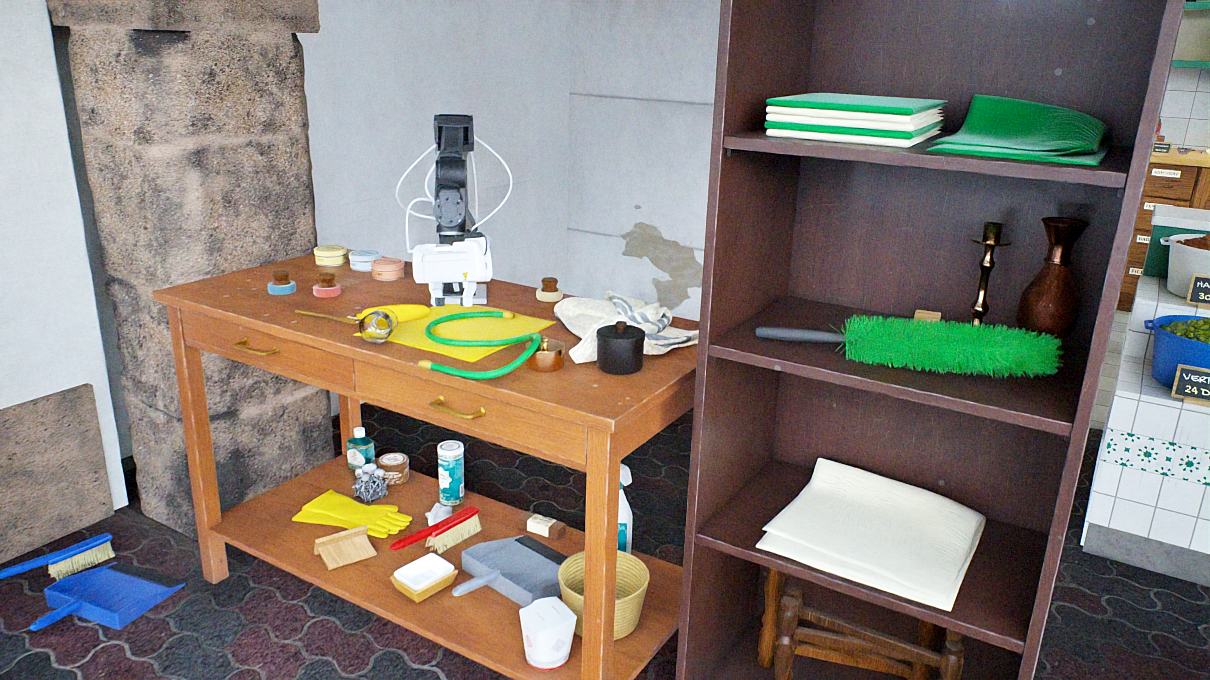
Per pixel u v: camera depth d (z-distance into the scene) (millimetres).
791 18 1593
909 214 1697
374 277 2253
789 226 1799
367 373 1807
